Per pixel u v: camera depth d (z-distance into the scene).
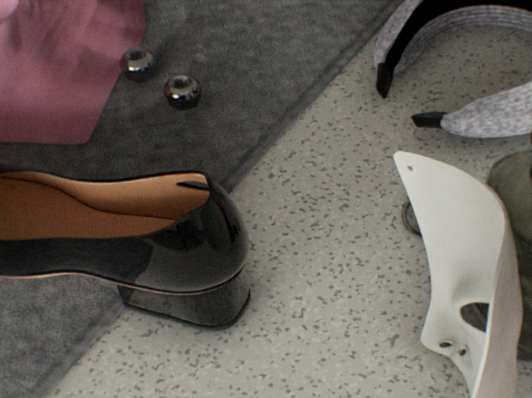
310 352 0.568
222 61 0.714
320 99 0.690
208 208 0.495
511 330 0.451
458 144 0.659
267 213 0.631
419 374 0.556
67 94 0.700
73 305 0.591
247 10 0.747
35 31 0.670
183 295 0.541
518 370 0.554
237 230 0.514
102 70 0.713
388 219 0.623
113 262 0.532
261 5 0.750
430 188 0.514
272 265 0.606
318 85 0.694
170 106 0.688
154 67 0.709
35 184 0.644
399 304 0.585
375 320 0.579
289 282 0.598
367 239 0.615
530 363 0.556
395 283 0.594
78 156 0.664
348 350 0.568
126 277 0.542
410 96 0.688
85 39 0.712
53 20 0.683
